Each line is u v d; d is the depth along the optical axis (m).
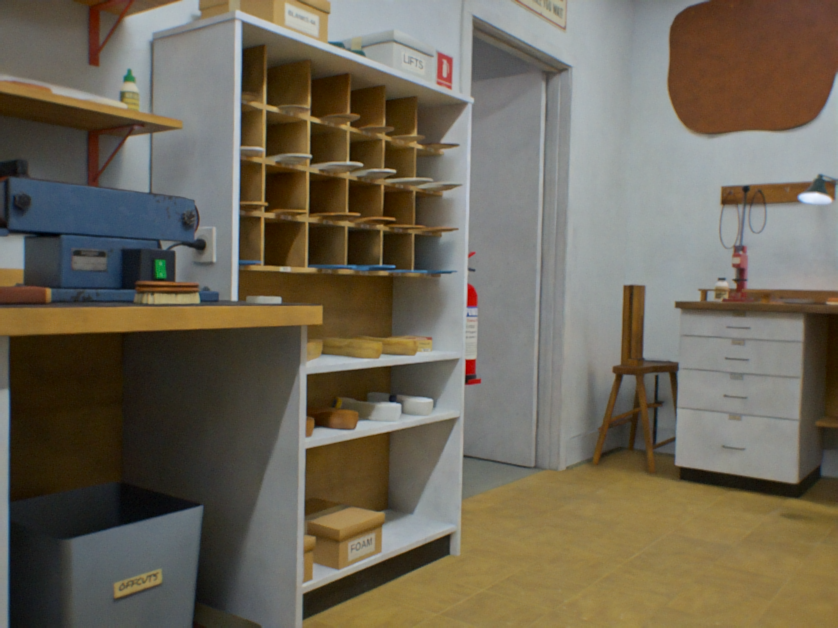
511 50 3.692
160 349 1.931
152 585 1.512
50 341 1.869
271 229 2.330
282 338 1.684
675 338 4.534
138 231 1.549
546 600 2.394
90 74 1.970
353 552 2.344
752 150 4.273
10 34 1.811
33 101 1.651
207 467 1.835
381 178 2.450
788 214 4.173
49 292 1.252
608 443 4.575
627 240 4.691
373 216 2.528
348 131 2.371
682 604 2.388
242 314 1.481
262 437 1.726
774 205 4.213
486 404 4.298
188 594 1.586
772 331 3.650
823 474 4.086
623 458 4.448
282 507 1.693
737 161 4.319
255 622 1.749
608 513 3.344
